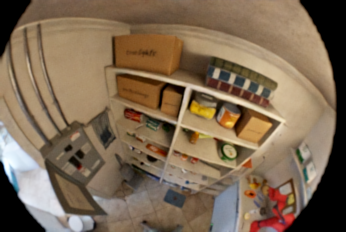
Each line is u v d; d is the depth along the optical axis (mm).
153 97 703
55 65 338
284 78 476
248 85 407
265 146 721
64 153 447
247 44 496
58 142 393
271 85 340
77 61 470
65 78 430
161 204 1321
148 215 1121
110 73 754
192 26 578
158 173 1484
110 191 1243
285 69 430
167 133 994
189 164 1031
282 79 491
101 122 807
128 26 692
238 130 611
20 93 166
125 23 636
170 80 542
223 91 489
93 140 801
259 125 483
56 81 376
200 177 1169
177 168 1275
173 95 636
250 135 543
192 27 582
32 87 235
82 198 379
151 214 1143
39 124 306
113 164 1221
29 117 217
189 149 857
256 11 141
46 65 283
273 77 532
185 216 1141
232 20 285
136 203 1274
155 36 479
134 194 1410
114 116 979
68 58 402
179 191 1559
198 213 1178
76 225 437
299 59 199
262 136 527
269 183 827
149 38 494
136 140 1229
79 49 447
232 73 431
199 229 908
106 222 839
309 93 343
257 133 512
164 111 730
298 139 562
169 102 674
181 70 777
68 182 381
